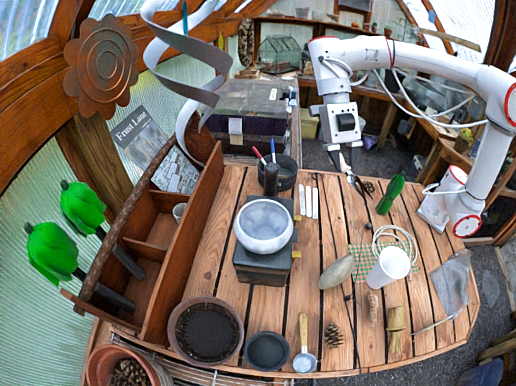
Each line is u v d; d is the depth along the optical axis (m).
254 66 1.846
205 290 0.522
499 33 0.417
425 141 2.206
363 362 0.371
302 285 0.541
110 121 0.487
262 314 0.483
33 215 0.251
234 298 0.511
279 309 0.493
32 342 0.152
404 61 0.396
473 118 1.192
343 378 0.842
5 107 0.119
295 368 0.373
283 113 0.822
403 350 0.373
